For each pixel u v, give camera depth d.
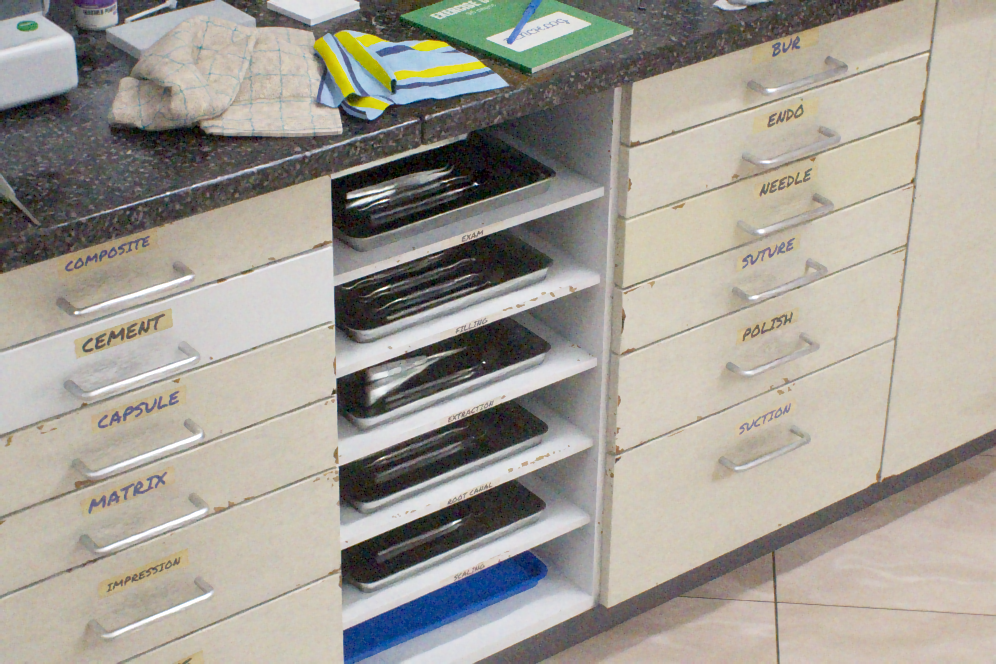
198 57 2.306
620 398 2.670
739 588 3.042
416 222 2.408
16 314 2.078
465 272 2.590
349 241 2.393
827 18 2.590
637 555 2.818
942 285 2.988
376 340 2.455
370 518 2.555
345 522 2.547
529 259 2.609
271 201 2.212
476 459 2.627
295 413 2.351
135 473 2.248
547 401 2.774
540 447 2.693
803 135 2.680
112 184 2.121
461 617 2.778
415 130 2.266
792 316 2.813
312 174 2.206
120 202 2.088
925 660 2.910
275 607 2.452
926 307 2.986
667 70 2.460
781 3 2.562
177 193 2.113
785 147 2.669
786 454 2.927
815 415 2.931
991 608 3.011
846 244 2.821
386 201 2.488
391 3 2.544
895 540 3.148
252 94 2.270
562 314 2.689
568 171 2.576
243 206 2.193
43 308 2.095
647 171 2.535
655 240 2.592
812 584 3.053
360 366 2.420
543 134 2.610
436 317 2.498
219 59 2.267
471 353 2.654
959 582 3.062
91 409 2.179
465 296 2.502
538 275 2.570
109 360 2.168
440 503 2.590
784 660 2.905
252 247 2.221
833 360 2.906
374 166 2.570
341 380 2.595
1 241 2.016
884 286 2.909
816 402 2.921
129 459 2.193
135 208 2.089
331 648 2.536
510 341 2.680
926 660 2.910
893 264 2.901
